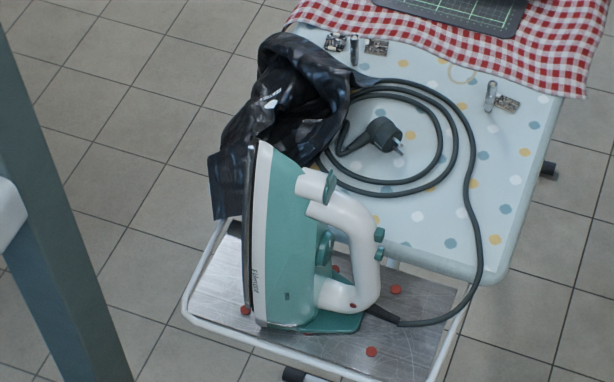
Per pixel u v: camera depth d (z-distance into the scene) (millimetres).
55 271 1053
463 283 2219
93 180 2412
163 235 2311
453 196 1272
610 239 2283
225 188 1281
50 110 2549
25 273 1071
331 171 995
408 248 1227
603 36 2669
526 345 2125
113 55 2662
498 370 2091
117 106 2553
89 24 2734
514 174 1292
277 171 1005
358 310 1155
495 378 2081
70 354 1210
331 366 1151
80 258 1100
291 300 1127
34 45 2688
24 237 1003
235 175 1283
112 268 2260
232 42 2684
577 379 2077
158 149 2466
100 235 2315
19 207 941
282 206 1028
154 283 2234
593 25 1451
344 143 1328
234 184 1280
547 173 2383
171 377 2095
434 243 1230
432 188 1281
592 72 2593
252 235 1062
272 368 2103
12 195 923
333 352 1166
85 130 2507
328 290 1165
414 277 1226
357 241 1039
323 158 1314
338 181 1282
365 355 1163
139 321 2177
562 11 1468
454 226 1245
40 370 2112
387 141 1294
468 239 1232
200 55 2657
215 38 2694
